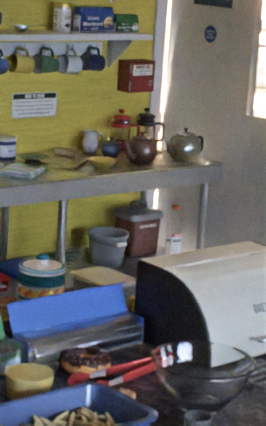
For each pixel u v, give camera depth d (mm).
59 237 5018
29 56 5257
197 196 5775
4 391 2373
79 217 5719
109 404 2254
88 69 5469
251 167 5473
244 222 5544
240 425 2284
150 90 5718
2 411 2150
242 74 5460
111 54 5597
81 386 2269
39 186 4827
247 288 2684
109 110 5696
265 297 2697
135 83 5647
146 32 5741
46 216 5586
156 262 2694
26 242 5542
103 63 5499
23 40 5046
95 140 5505
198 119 5716
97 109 5646
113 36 5357
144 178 5193
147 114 5702
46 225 5597
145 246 5681
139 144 5277
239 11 5438
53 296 2610
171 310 2631
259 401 2408
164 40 5806
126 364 2499
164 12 5767
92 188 5012
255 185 5465
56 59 5342
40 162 5217
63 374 2481
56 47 5393
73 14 5435
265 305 2683
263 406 2384
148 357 2613
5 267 5204
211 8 5575
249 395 2436
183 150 5402
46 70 5303
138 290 2713
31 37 5069
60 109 5503
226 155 5592
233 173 5568
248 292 2676
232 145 5555
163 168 5267
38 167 5015
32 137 5433
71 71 5396
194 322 2576
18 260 5311
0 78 5251
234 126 5533
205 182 5445
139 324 2677
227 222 5631
